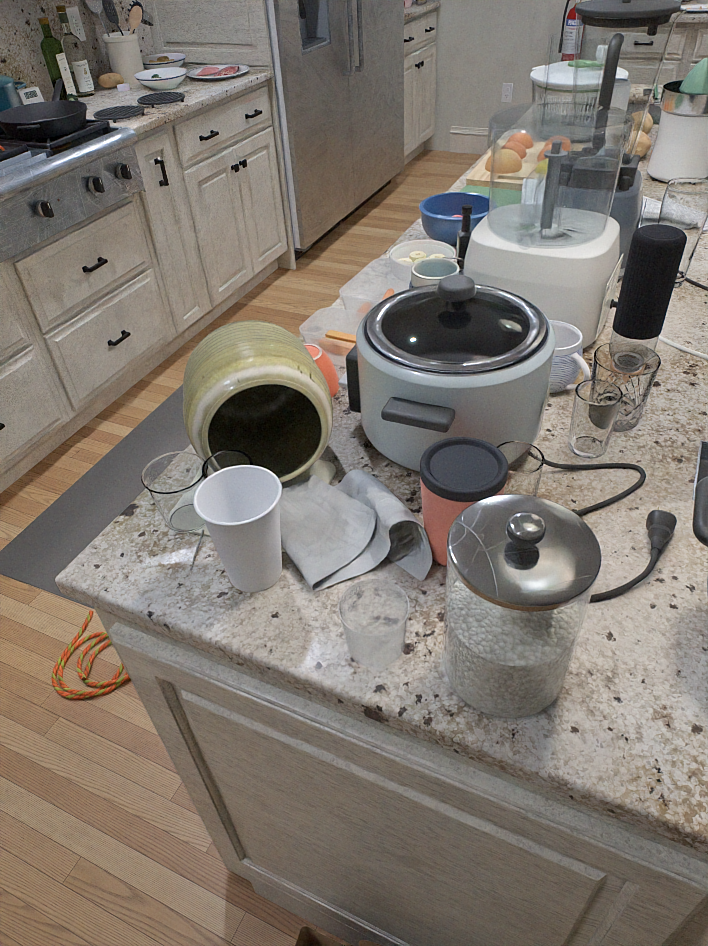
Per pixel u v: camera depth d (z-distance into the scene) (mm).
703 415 933
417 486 852
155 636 769
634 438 902
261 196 3097
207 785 998
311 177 3328
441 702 626
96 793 1504
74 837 1435
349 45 3255
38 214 1993
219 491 714
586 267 967
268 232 3223
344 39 3288
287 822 939
